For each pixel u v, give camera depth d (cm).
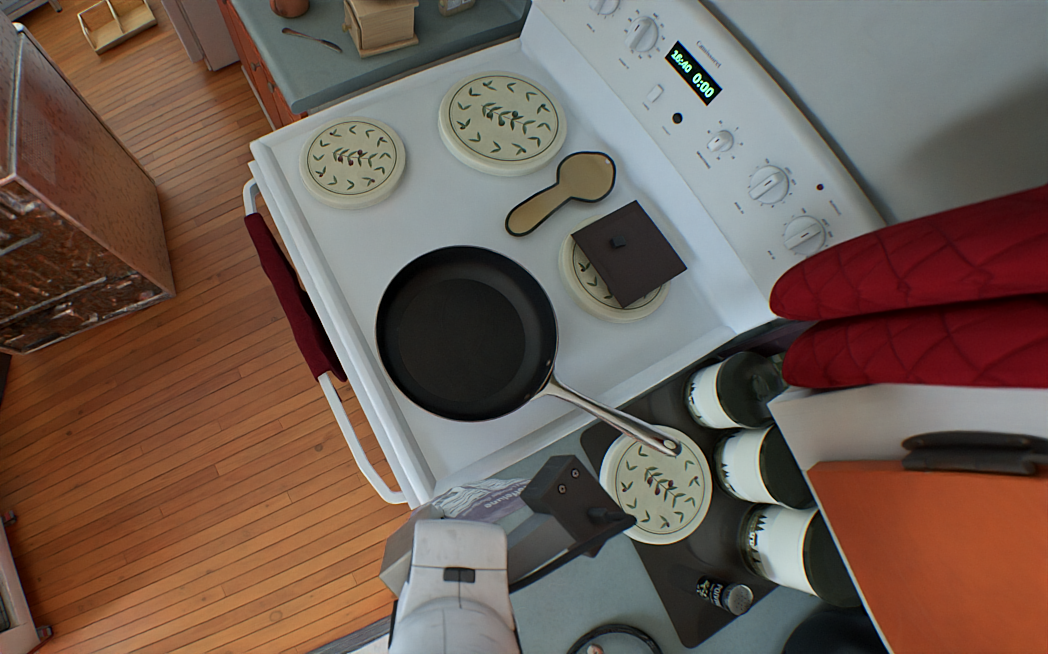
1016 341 13.3
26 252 114.3
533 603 67.8
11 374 169.9
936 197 37.6
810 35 41.9
